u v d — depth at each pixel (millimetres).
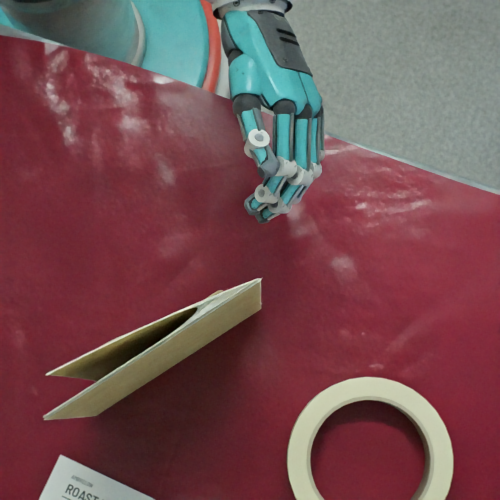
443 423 704
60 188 726
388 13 1663
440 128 1637
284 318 714
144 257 720
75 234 722
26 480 698
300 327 713
